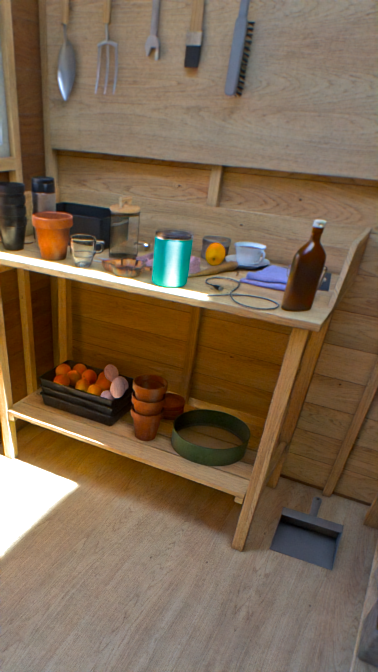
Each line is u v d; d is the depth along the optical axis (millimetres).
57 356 2394
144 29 1490
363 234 1389
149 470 2162
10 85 1588
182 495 2033
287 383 1354
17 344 2135
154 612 1557
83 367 2062
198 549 1788
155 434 1873
